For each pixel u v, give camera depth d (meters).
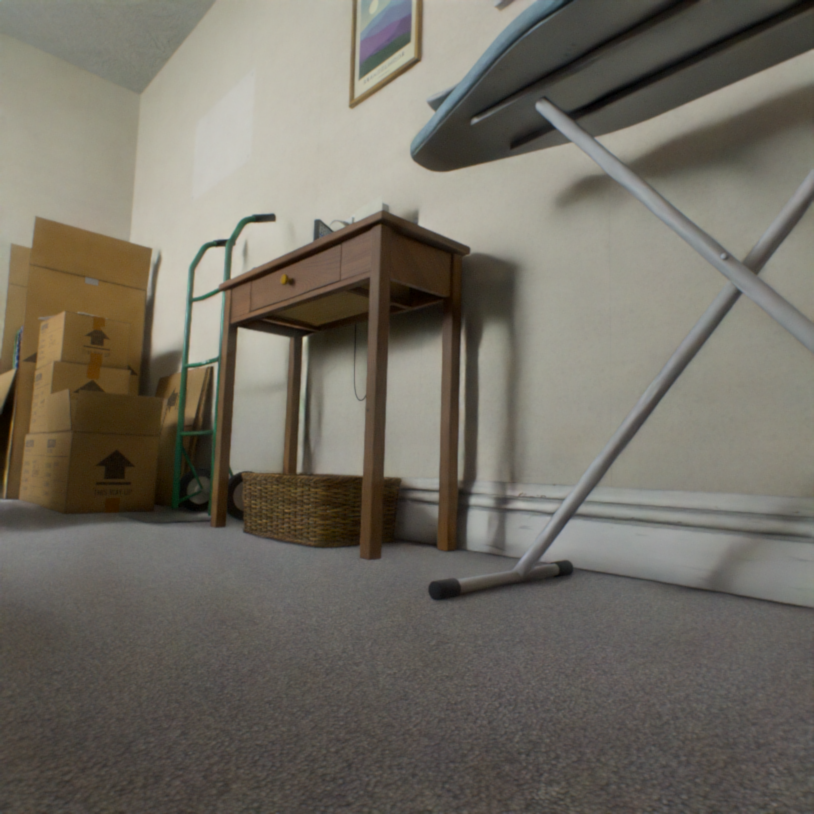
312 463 1.955
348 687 0.527
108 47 3.288
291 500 1.467
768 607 0.908
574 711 0.490
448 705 0.494
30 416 2.751
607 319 1.220
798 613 0.876
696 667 0.613
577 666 0.603
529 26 0.869
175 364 2.898
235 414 2.388
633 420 0.889
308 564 1.160
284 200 2.258
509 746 0.425
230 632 0.687
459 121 1.099
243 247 2.476
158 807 0.341
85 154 3.453
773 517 0.962
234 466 2.352
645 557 1.094
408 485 1.584
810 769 0.410
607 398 1.203
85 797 0.350
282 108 2.336
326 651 0.626
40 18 3.098
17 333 3.081
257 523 1.583
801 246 0.979
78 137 3.434
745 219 1.045
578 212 1.295
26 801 0.346
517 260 1.406
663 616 0.826
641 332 1.163
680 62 0.931
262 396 2.241
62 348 2.486
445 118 1.097
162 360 3.029
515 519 1.313
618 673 0.586
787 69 1.022
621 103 1.035
